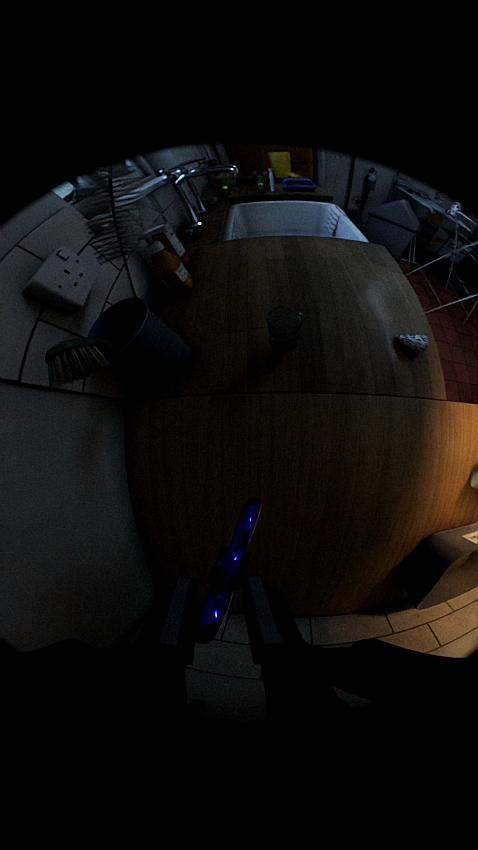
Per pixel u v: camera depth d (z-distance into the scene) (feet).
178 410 0.976
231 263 0.899
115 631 0.489
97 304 0.645
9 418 0.378
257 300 0.886
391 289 0.736
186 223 0.953
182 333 0.963
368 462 0.827
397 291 0.729
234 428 0.930
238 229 1.311
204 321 0.940
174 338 0.752
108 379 0.861
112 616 0.555
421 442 0.769
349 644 0.497
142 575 0.987
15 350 0.336
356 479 0.839
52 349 0.259
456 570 0.624
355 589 0.831
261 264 0.868
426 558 0.631
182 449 0.979
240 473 0.932
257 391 0.906
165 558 1.043
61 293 0.365
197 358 0.951
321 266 0.804
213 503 0.962
